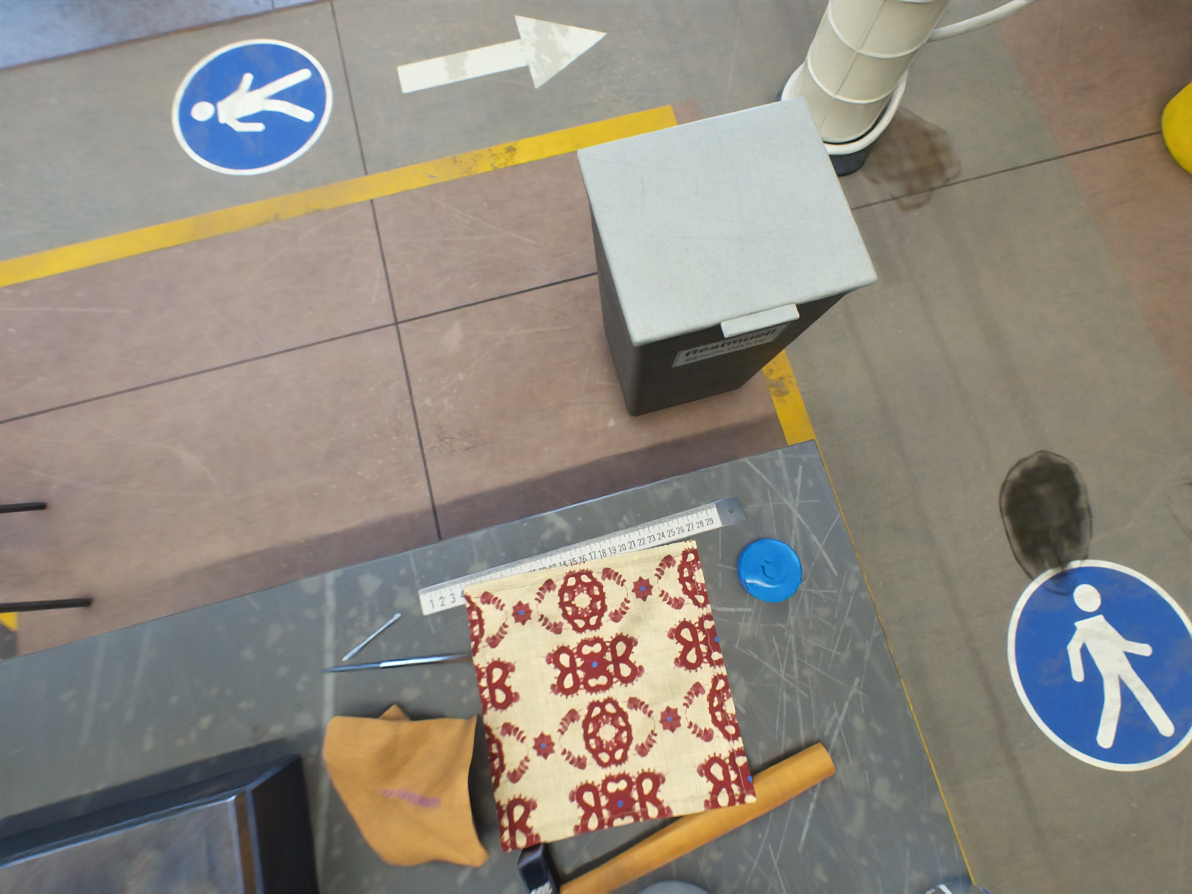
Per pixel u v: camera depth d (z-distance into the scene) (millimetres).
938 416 1322
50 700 448
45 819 430
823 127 1386
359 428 1317
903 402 1329
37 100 1511
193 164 1468
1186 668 1202
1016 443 1308
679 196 768
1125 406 1327
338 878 421
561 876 422
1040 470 1293
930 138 1482
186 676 452
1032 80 1522
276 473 1295
